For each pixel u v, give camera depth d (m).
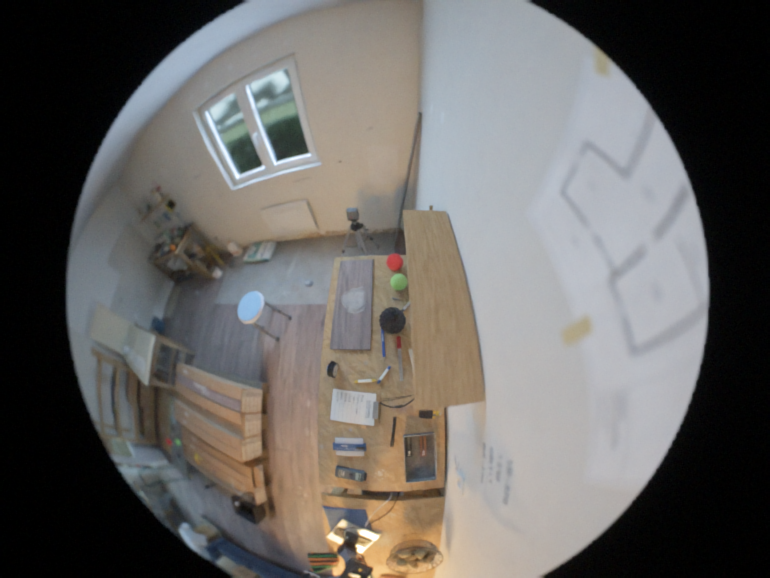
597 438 0.075
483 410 0.397
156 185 0.932
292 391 1.503
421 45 0.478
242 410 1.041
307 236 2.373
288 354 1.672
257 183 1.533
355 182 1.699
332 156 1.417
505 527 0.123
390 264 0.985
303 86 0.776
